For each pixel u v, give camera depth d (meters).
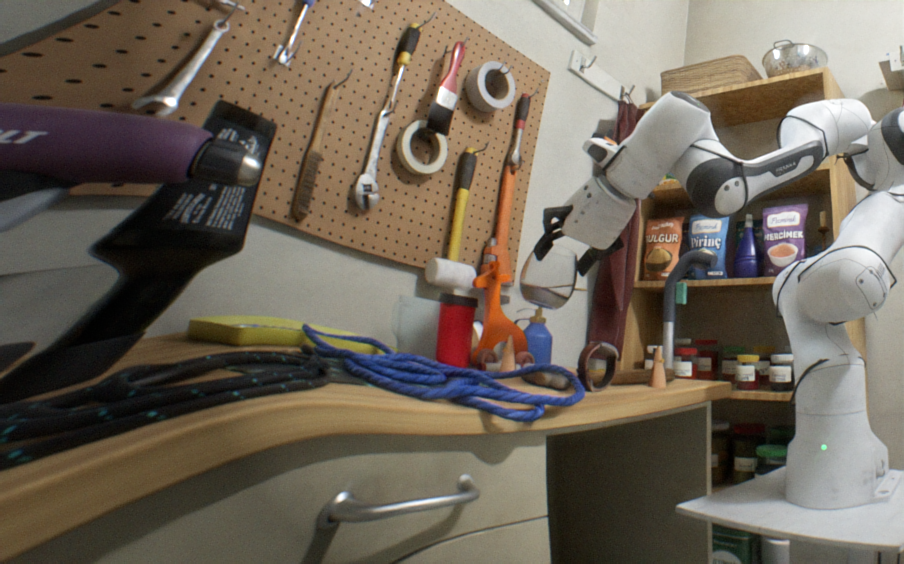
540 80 1.302
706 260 1.181
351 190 0.744
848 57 1.860
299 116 0.656
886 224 0.808
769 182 0.782
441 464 0.340
